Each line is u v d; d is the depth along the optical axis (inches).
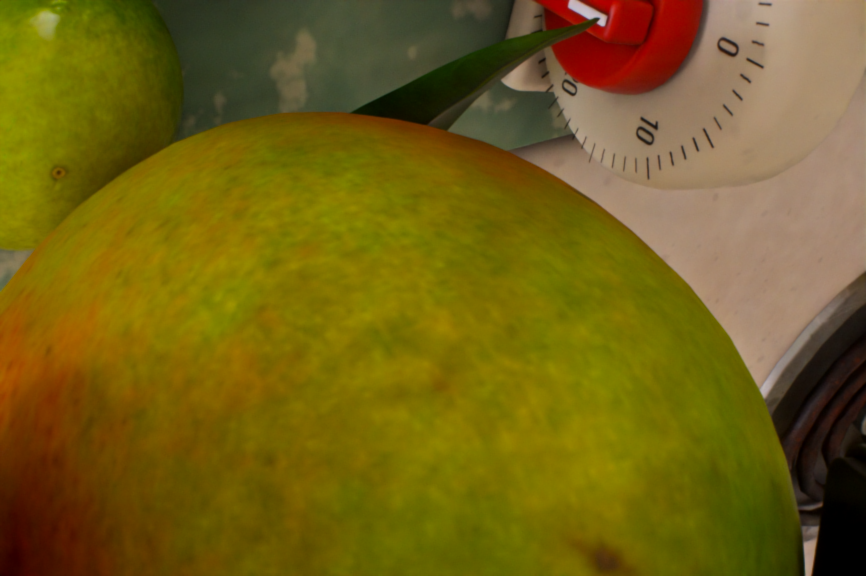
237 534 3.07
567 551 2.87
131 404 3.44
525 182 4.09
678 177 8.37
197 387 3.34
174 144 4.96
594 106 9.00
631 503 2.98
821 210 14.90
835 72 7.58
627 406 3.15
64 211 6.49
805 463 18.37
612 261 3.70
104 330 3.72
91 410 3.55
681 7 7.57
